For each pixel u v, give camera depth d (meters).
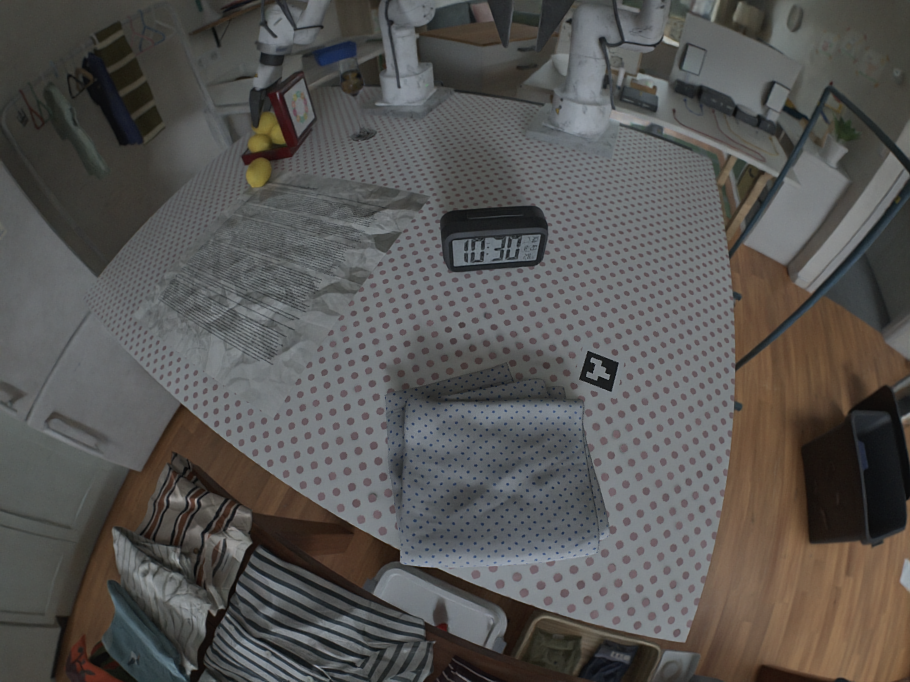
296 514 1.120
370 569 1.028
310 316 0.451
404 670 0.319
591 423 0.367
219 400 0.391
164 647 0.275
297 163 0.666
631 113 1.106
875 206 0.938
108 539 0.975
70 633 0.649
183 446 1.238
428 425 0.352
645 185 0.590
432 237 0.518
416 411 0.354
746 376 1.329
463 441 0.349
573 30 0.490
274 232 0.547
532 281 0.469
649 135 0.714
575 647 0.838
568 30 1.302
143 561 0.336
